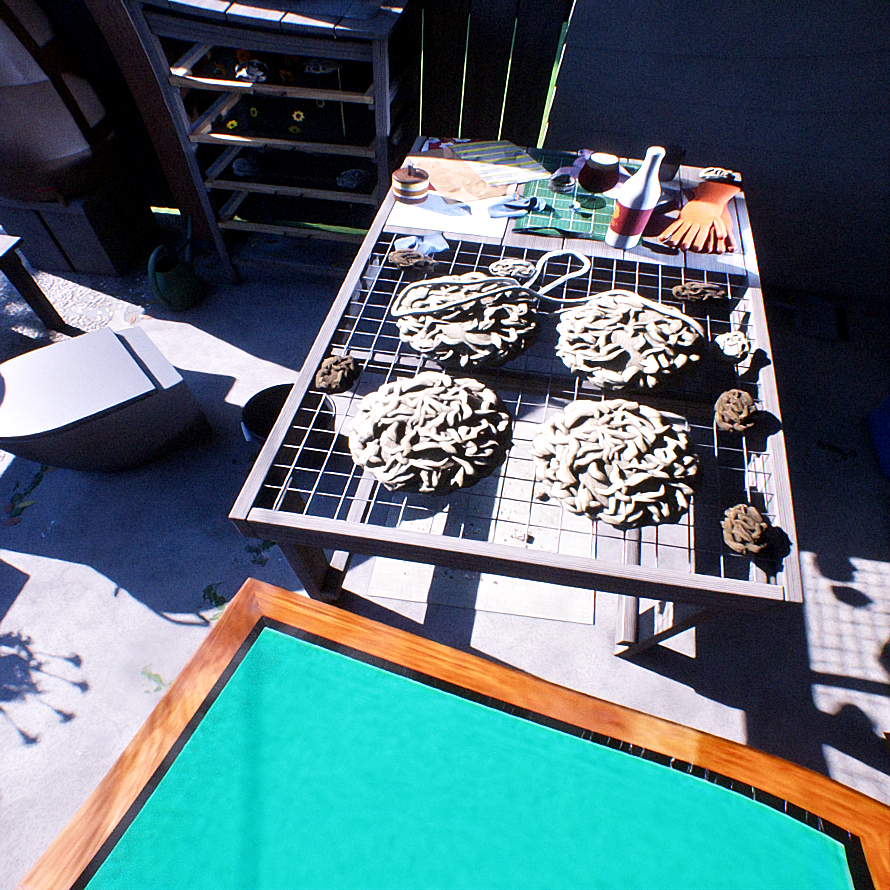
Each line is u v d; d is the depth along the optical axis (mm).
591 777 802
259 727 828
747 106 2006
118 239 2532
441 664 889
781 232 2431
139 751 804
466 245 1523
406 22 1961
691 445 1077
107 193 2349
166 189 2765
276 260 2453
